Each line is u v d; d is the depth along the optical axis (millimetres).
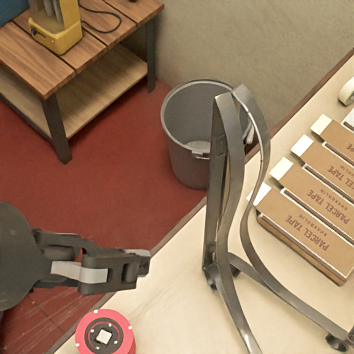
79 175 1885
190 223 913
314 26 1335
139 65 1957
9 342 1612
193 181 1808
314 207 901
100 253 408
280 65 1533
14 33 1608
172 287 861
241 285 864
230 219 662
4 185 1863
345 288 863
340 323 836
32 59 1559
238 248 893
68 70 1541
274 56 1525
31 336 1624
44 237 389
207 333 828
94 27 1619
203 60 1789
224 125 525
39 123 1837
